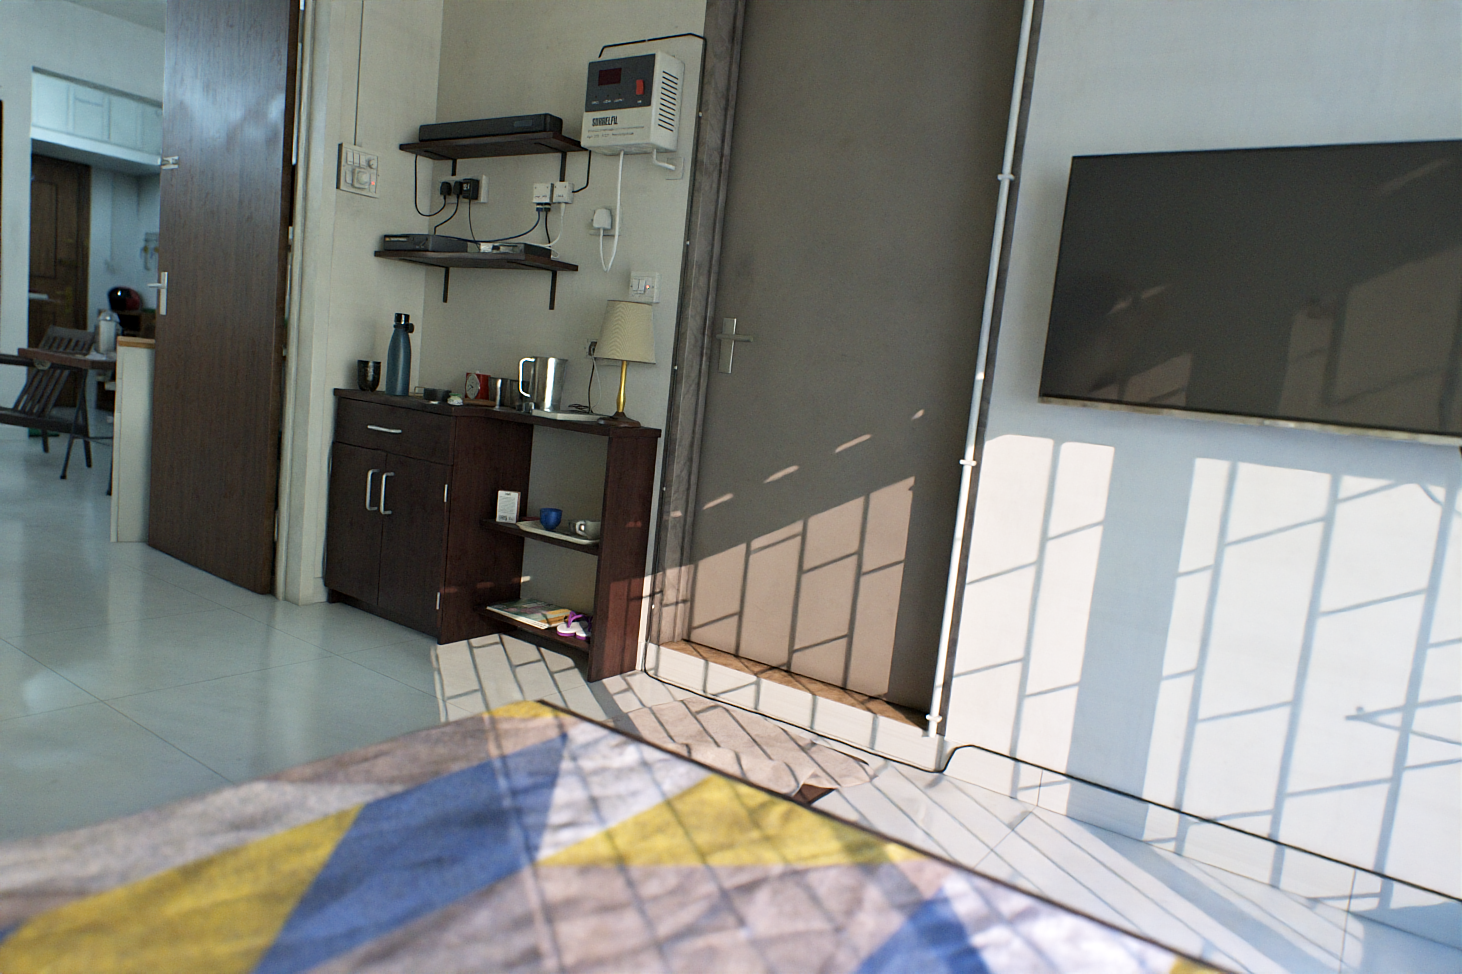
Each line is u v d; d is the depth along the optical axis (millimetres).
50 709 2149
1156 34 1994
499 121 2931
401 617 3062
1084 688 2124
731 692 2673
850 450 2550
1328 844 1867
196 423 3457
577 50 2926
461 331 3278
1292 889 1895
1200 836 1988
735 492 2768
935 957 1016
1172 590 2014
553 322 3025
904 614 2477
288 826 1145
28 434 6450
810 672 2645
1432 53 1732
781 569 2687
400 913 995
